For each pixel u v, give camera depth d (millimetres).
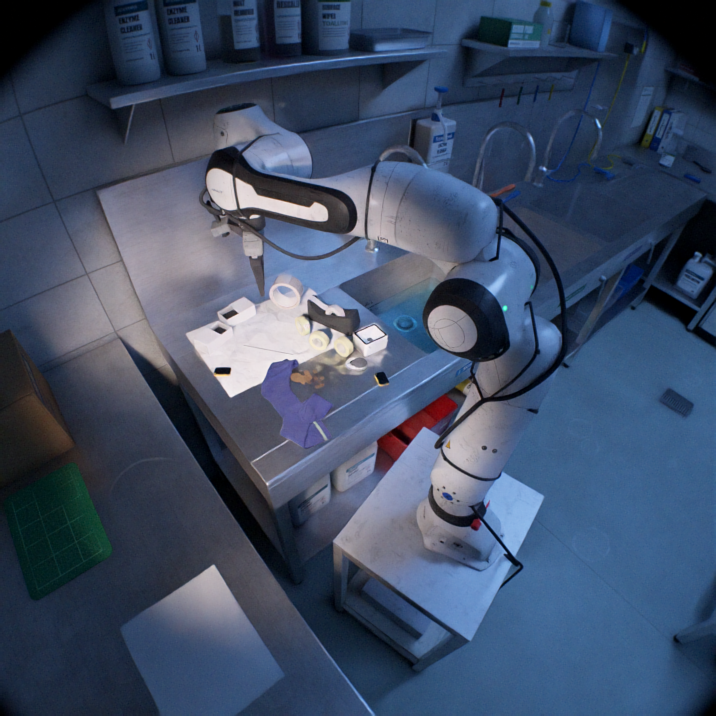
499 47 1178
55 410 920
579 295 1541
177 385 1437
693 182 2261
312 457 939
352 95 1164
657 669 1394
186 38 699
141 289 1116
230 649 672
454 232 491
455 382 1237
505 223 1816
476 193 488
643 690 1348
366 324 1238
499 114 1593
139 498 853
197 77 733
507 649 1468
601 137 1640
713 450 2070
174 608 711
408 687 1385
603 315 2474
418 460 1144
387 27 1080
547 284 1407
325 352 1155
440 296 501
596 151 1685
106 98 659
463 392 1994
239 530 817
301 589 1601
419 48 1018
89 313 1073
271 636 694
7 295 901
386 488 1086
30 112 710
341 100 1154
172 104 886
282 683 646
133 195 948
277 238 1308
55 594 713
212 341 1116
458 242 496
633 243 1639
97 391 1040
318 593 1593
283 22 791
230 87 943
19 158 751
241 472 1707
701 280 2548
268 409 1018
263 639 690
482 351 517
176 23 672
